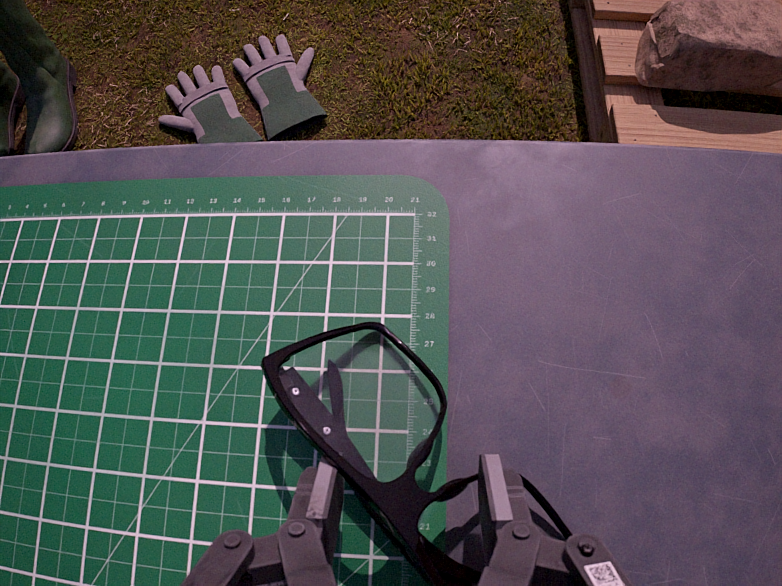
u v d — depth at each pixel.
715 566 0.204
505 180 0.270
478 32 1.063
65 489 0.228
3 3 0.845
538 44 1.051
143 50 1.122
